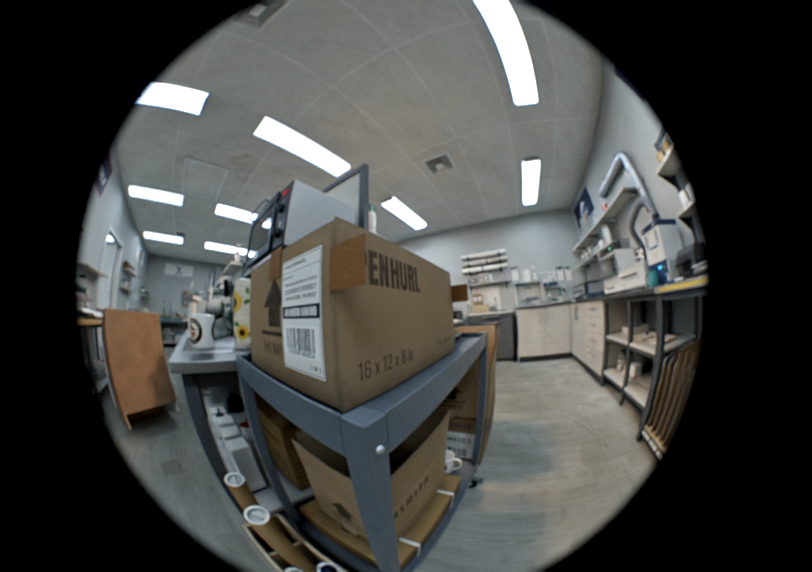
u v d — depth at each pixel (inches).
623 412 19.58
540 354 95.88
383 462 5.42
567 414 35.91
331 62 28.62
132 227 47.11
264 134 49.25
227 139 44.97
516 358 115.00
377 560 3.85
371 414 5.90
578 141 43.99
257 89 29.63
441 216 139.91
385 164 83.62
